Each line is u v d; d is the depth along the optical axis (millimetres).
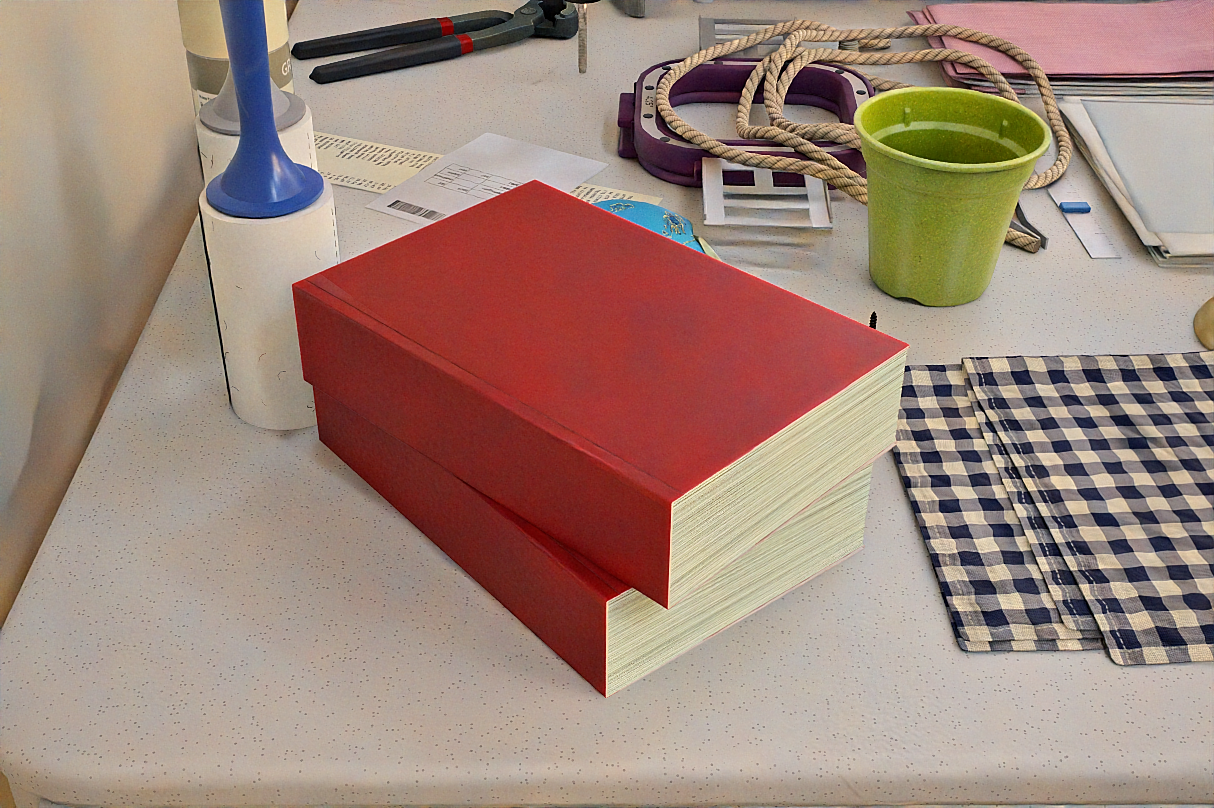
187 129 970
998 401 673
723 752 504
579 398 520
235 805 503
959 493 620
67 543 593
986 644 547
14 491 677
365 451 616
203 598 567
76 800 501
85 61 774
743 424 507
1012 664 540
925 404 675
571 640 529
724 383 528
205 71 728
